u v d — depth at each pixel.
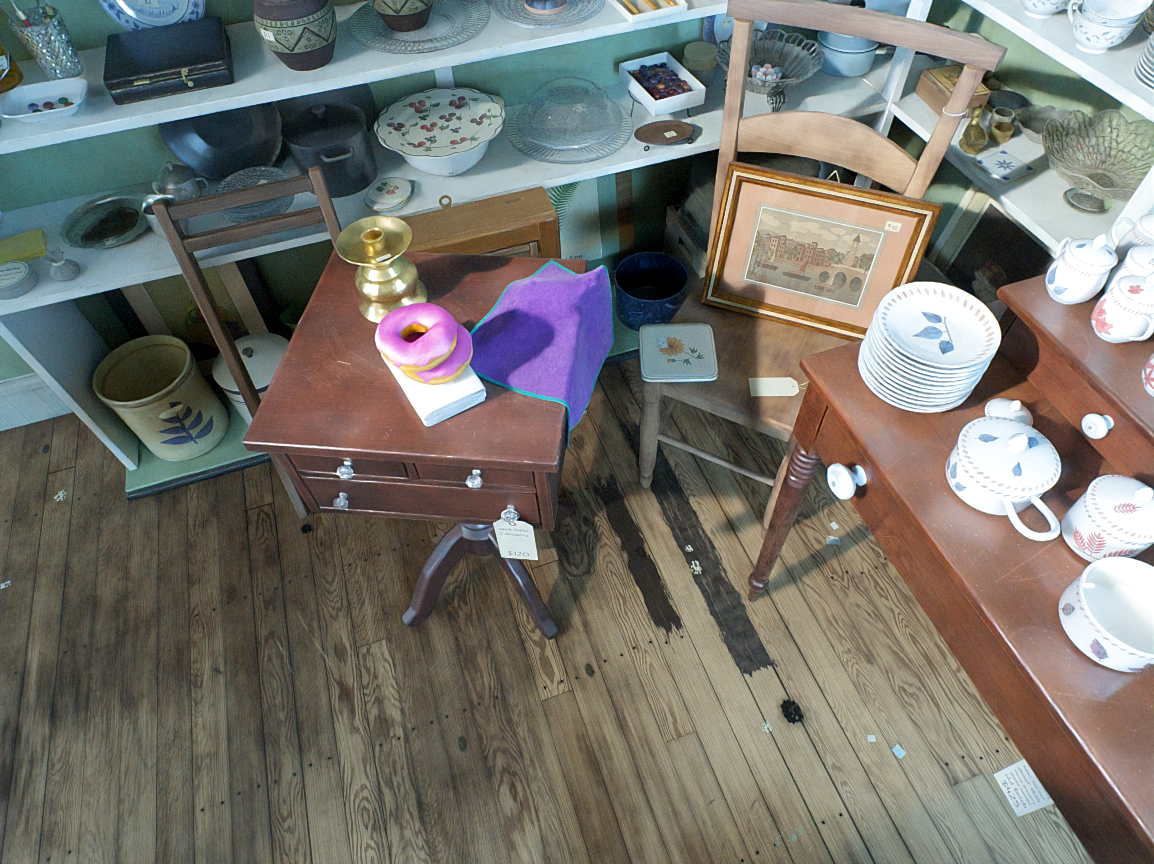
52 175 1.492
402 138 1.463
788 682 1.455
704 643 1.508
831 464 1.016
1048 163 1.515
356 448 0.943
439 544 1.440
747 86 1.618
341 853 1.295
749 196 1.353
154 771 1.386
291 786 1.363
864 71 1.738
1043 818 1.298
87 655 1.528
